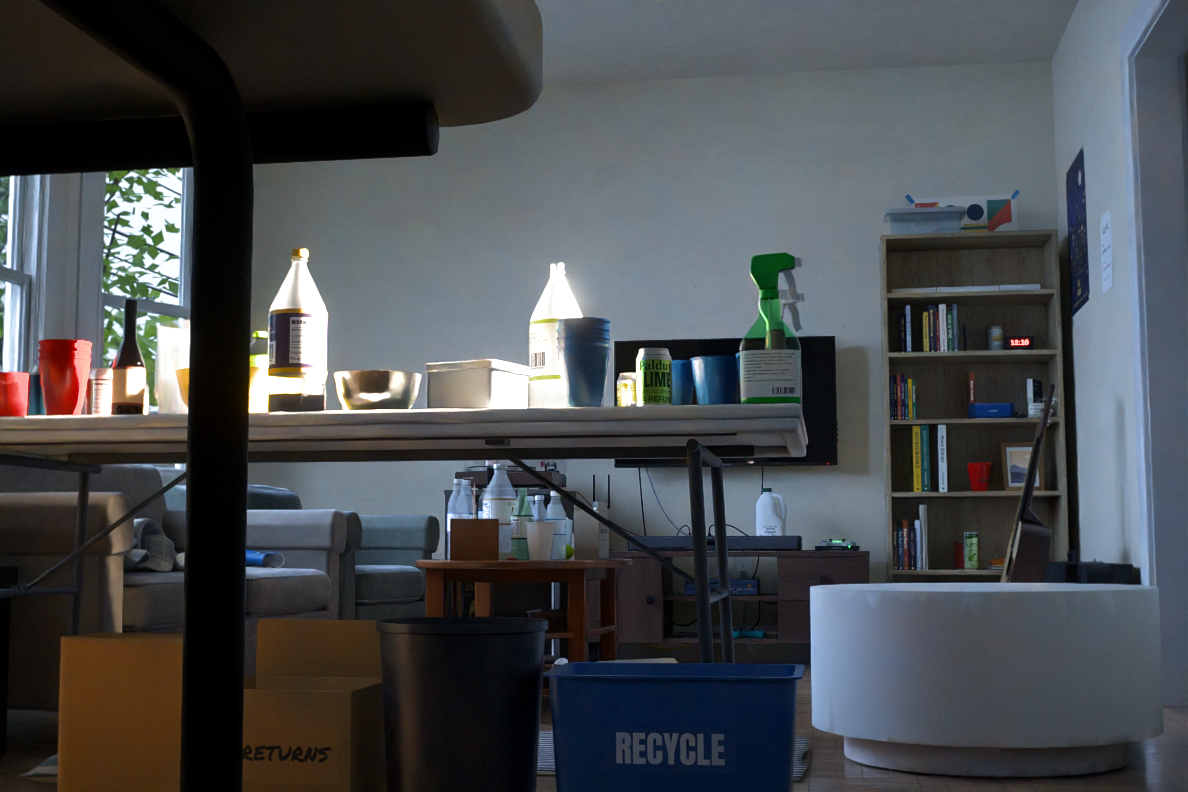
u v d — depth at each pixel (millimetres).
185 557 597
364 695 2412
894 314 6523
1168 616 4632
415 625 2323
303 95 672
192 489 597
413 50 612
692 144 6774
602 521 2975
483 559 4330
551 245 6832
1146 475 4689
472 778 2304
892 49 6416
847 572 5987
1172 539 4653
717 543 3199
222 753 586
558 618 4586
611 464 6688
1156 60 4805
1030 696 3117
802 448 3038
